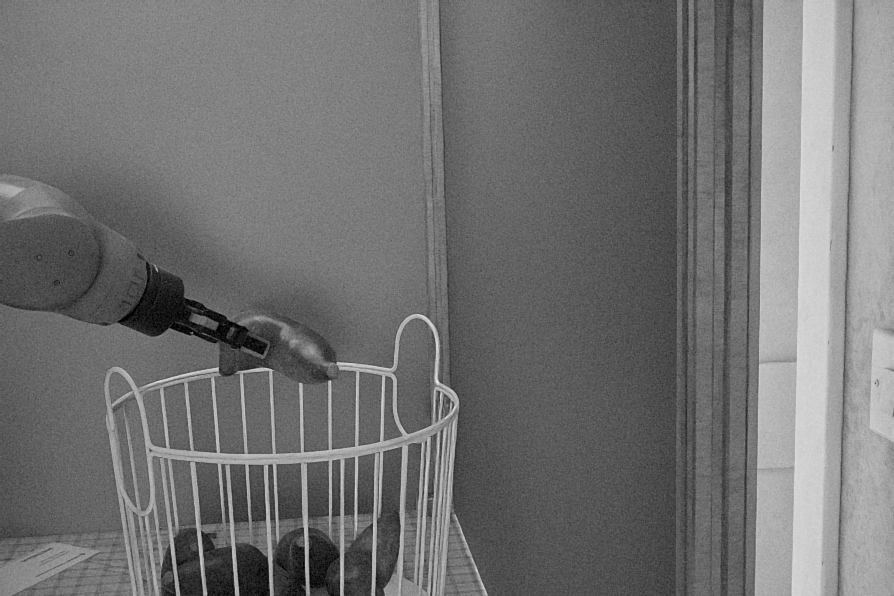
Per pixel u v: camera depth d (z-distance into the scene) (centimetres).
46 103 182.1
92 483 192.4
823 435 105.8
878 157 97.1
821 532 107.3
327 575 145.3
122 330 189.1
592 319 98.0
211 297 189.9
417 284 193.6
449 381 193.7
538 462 123.9
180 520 195.2
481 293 156.7
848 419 104.7
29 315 186.9
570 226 104.2
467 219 166.0
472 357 167.9
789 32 193.9
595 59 92.8
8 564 180.8
